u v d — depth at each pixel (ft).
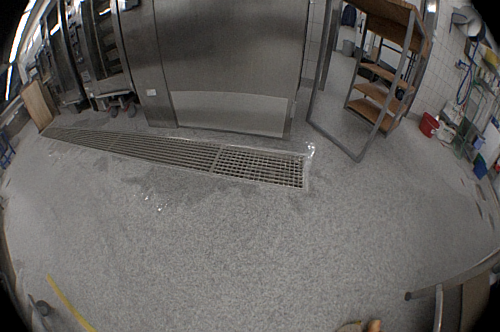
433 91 3.584
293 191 2.725
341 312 1.449
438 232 1.899
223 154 3.283
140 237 2.104
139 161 3.114
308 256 2.029
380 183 2.811
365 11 2.264
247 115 3.176
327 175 2.944
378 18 2.259
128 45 2.268
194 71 2.663
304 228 2.305
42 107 4.351
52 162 3.075
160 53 2.429
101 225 2.120
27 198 2.010
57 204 2.189
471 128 2.685
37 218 1.775
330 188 2.758
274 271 1.914
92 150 3.378
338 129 3.906
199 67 2.594
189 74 2.718
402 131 4.191
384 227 2.202
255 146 3.404
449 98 3.292
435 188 2.646
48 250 1.440
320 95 5.175
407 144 3.739
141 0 1.561
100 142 3.634
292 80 2.493
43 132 4.692
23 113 6.604
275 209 2.514
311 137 3.640
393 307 1.287
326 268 1.895
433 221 2.091
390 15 1.667
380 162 3.195
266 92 2.756
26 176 2.553
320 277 1.820
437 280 1.266
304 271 1.895
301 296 1.672
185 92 3.014
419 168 3.100
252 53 2.286
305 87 5.512
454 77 2.561
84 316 0.978
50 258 1.357
